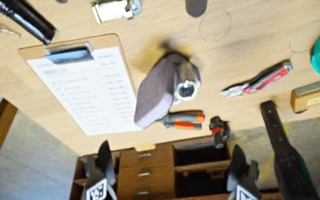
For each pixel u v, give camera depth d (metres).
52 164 2.797
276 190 4.032
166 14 0.337
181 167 1.954
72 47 0.377
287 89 0.491
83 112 0.542
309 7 0.332
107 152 0.183
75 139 0.670
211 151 2.246
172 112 0.558
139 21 0.346
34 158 2.629
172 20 0.345
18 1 0.305
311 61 0.399
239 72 0.444
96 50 0.385
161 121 0.572
